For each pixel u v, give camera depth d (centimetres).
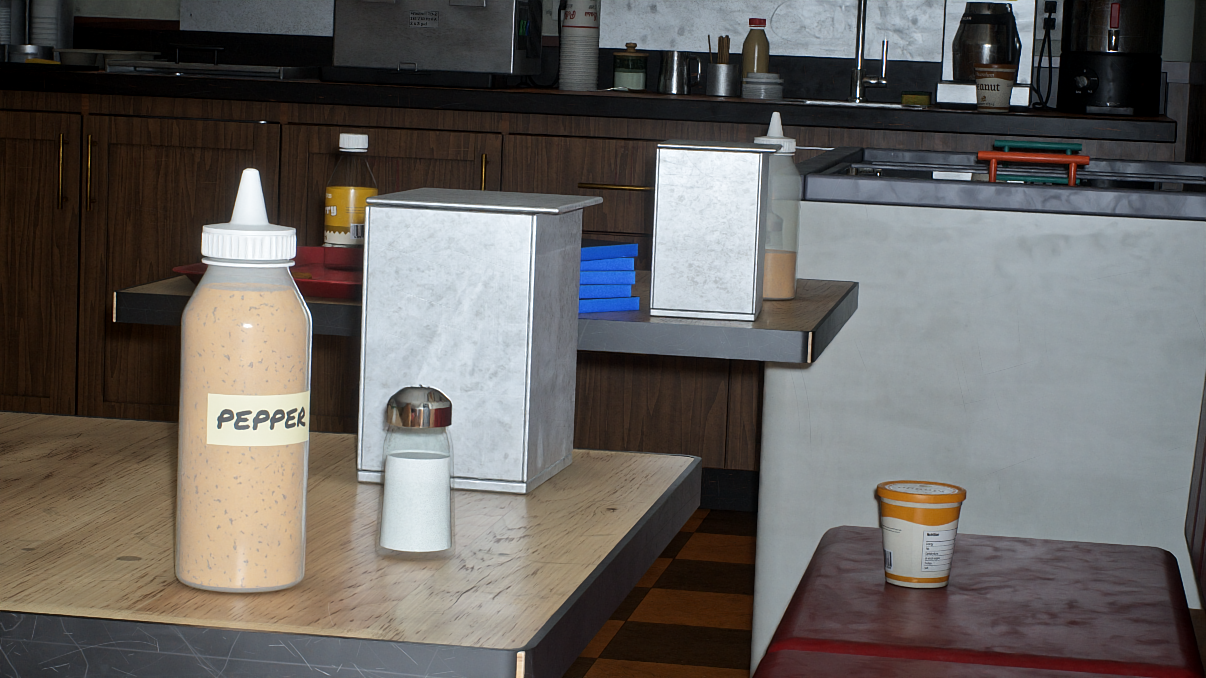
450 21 618.9
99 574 131.3
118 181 606.5
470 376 158.9
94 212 607.3
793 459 347.6
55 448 169.3
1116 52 602.1
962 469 344.2
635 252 272.9
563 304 165.9
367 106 592.4
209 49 609.0
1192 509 307.4
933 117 572.4
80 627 121.4
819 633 260.6
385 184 596.6
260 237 126.9
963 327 342.4
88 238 608.1
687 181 264.5
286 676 120.0
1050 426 341.9
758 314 272.9
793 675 242.6
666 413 590.8
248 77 645.6
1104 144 571.6
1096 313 339.5
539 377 160.5
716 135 584.8
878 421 345.3
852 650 256.3
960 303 342.1
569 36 631.1
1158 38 606.3
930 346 343.3
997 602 278.9
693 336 259.4
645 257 588.0
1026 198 339.5
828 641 257.8
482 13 617.5
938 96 592.8
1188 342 338.0
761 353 258.5
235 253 126.8
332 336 602.1
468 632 121.9
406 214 158.7
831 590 281.6
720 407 588.7
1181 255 337.1
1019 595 283.0
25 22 666.9
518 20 617.8
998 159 344.7
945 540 284.0
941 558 284.3
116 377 611.2
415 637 120.5
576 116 589.3
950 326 342.6
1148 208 337.2
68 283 610.0
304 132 597.6
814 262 344.6
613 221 588.4
